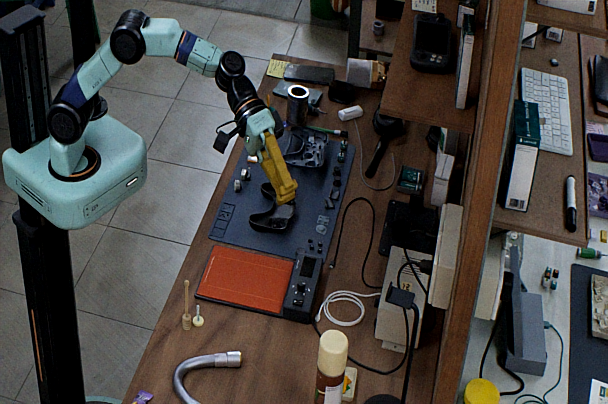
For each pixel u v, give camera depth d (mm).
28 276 2307
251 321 2105
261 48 4406
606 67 2744
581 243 1571
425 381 1937
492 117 1481
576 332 1977
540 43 2022
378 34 2798
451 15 2097
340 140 2536
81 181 1986
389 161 2457
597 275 2068
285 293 2143
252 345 2056
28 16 1978
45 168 2029
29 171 2030
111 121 2128
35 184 2011
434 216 2230
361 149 2496
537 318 1973
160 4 4777
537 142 1547
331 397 1806
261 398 1952
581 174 1692
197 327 2108
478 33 2035
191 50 1761
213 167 3807
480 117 1509
